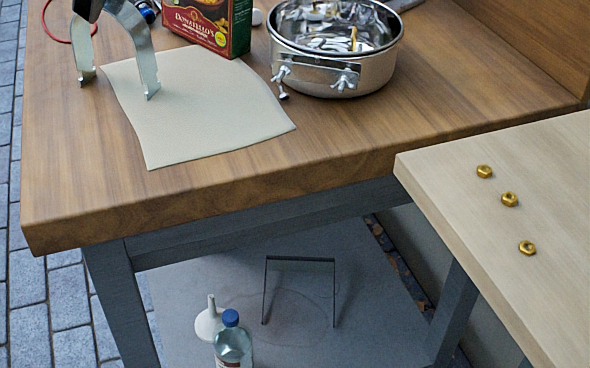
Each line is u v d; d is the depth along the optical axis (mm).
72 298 1366
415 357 1070
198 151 554
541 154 407
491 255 331
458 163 396
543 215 358
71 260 1461
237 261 1246
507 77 683
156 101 619
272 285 1198
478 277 330
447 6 838
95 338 1287
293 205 624
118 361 1238
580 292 310
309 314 1144
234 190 536
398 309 1157
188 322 1120
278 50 621
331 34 730
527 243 335
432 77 676
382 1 807
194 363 1049
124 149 556
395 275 1225
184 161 543
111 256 575
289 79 627
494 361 1160
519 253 332
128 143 564
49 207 491
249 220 614
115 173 529
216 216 593
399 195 755
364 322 1131
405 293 1188
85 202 498
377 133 586
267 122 594
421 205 382
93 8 528
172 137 570
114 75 659
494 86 666
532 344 290
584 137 425
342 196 644
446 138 599
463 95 648
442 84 664
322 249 1279
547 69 691
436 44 741
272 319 1132
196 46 716
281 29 690
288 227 715
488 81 674
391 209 1511
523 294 309
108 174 527
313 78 581
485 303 1155
